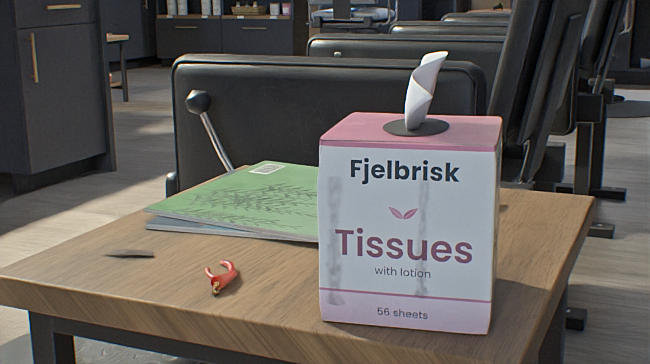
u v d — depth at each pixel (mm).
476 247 508
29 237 2456
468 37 1778
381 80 1263
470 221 505
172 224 752
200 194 831
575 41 1577
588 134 2335
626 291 1972
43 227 2555
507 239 713
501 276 625
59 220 2628
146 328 590
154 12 7298
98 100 3203
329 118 1310
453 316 522
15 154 2914
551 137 3875
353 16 5365
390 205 514
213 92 1391
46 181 3082
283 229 715
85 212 2716
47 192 2982
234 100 1376
